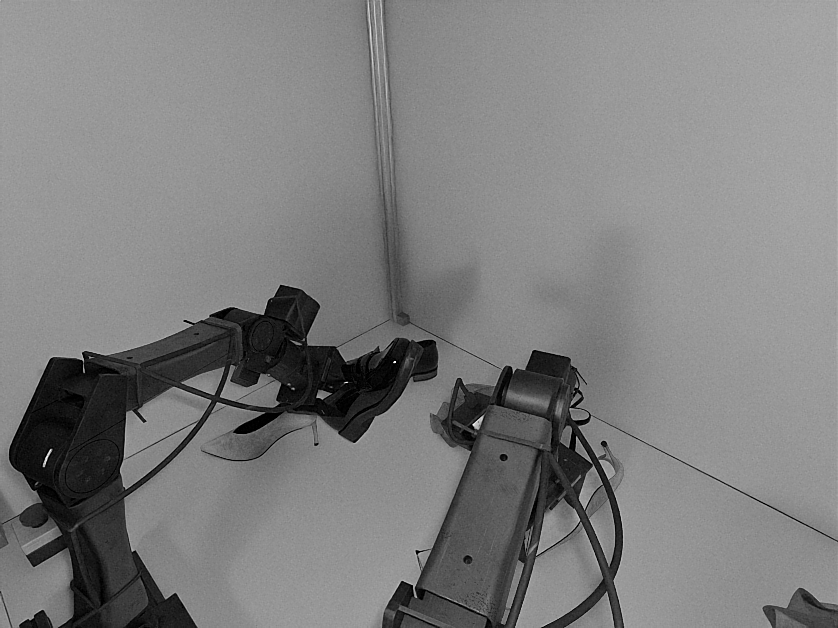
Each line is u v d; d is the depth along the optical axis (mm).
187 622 774
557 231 1041
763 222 784
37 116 810
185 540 932
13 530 968
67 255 900
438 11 1042
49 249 879
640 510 952
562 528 862
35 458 518
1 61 763
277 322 787
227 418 1198
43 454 516
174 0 883
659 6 772
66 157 852
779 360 844
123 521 588
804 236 756
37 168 831
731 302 860
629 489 992
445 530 407
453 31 1035
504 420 467
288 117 1095
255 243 1141
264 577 866
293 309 794
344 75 1155
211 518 969
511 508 414
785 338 825
